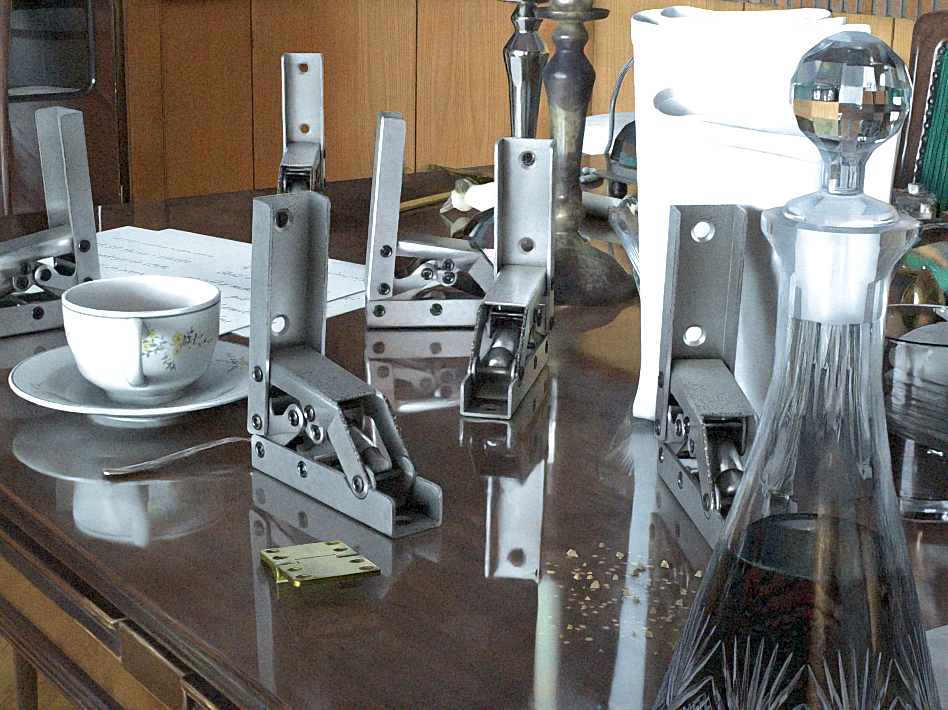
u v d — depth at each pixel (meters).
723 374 0.821
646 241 0.865
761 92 0.816
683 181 0.824
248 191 1.597
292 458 0.822
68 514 0.788
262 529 0.775
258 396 0.832
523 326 0.961
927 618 0.695
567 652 0.658
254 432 0.840
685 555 0.755
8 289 1.082
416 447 0.891
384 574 0.728
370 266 1.105
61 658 0.944
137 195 3.913
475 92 4.430
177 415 0.932
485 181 1.676
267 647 0.657
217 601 0.697
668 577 0.731
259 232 0.806
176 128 3.933
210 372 0.980
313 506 0.804
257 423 0.836
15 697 2.217
